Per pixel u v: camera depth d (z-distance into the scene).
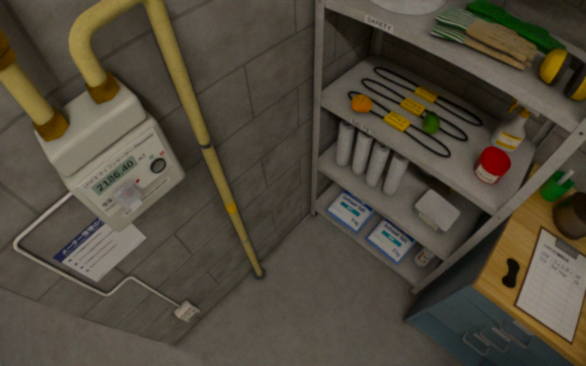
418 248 1.626
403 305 1.584
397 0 0.728
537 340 0.771
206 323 1.569
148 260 0.944
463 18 0.661
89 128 0.422
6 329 1.513
